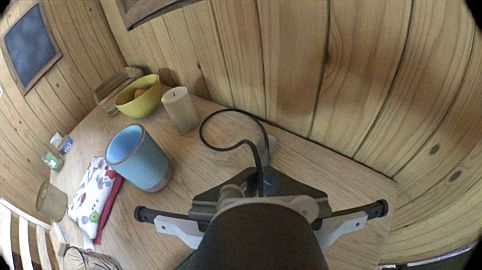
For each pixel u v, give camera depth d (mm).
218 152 290
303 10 134
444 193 92
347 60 143
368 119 170
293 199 70
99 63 583
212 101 411
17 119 227
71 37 381
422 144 116
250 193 144
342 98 181
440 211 102
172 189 251
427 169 119
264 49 209
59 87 433
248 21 188
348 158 239
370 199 176
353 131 200
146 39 395
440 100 71
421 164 127
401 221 209
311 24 141
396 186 172
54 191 211
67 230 189
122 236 195
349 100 175
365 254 127
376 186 186
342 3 100
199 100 416
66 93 480
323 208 77
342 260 134
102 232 198
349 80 158
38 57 255
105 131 419
